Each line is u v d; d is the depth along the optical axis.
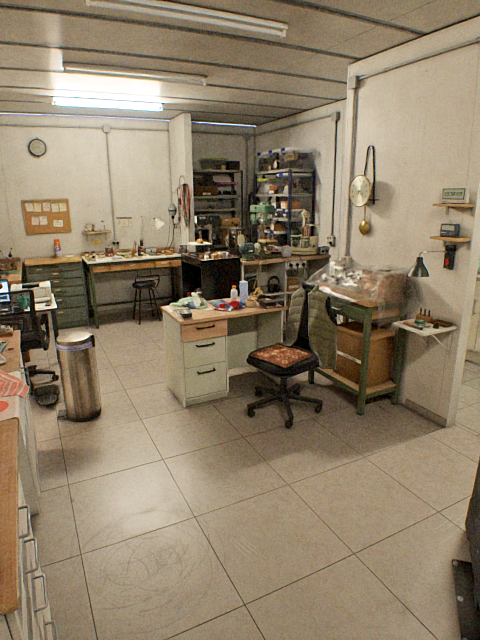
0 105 4.661
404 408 3.415
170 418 3.317
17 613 0.900
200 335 3.359
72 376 3.154
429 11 2.412
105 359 4.550
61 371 3.180
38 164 5.412
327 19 2.568
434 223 2.962
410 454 2.798
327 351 3.274
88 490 2.486
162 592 1.819
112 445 2.953
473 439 2.948
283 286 4.859
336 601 1.764
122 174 5.913
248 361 3.374
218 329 3.418
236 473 2.642
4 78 3.633
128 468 2.697
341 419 3.267
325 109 5.064
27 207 5.469
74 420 3.257
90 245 5.960
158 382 3.970
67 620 1.680
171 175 6.192
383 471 2.633
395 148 3.174
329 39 2.913
